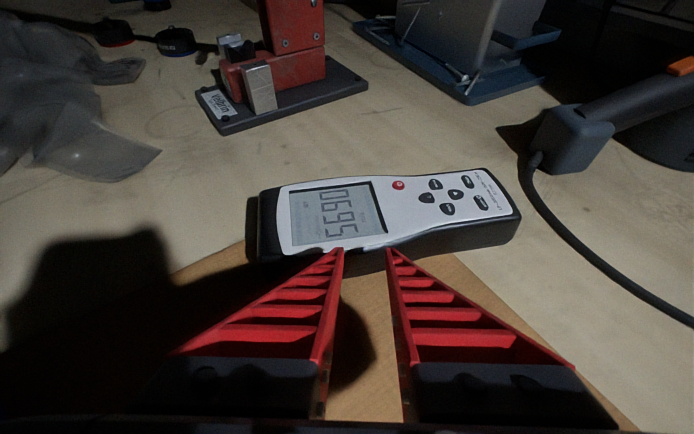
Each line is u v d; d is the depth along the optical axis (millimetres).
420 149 293
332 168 272
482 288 190
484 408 55
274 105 310
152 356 161
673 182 267
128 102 342
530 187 251
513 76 388
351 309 180
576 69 420
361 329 172
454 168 275
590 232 228
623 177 271
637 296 194
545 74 394
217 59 422
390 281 115
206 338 75
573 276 203
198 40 467
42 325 176
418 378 62
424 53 431
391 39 466
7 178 257
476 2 338
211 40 467
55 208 235
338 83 355
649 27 365
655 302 187
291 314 88
